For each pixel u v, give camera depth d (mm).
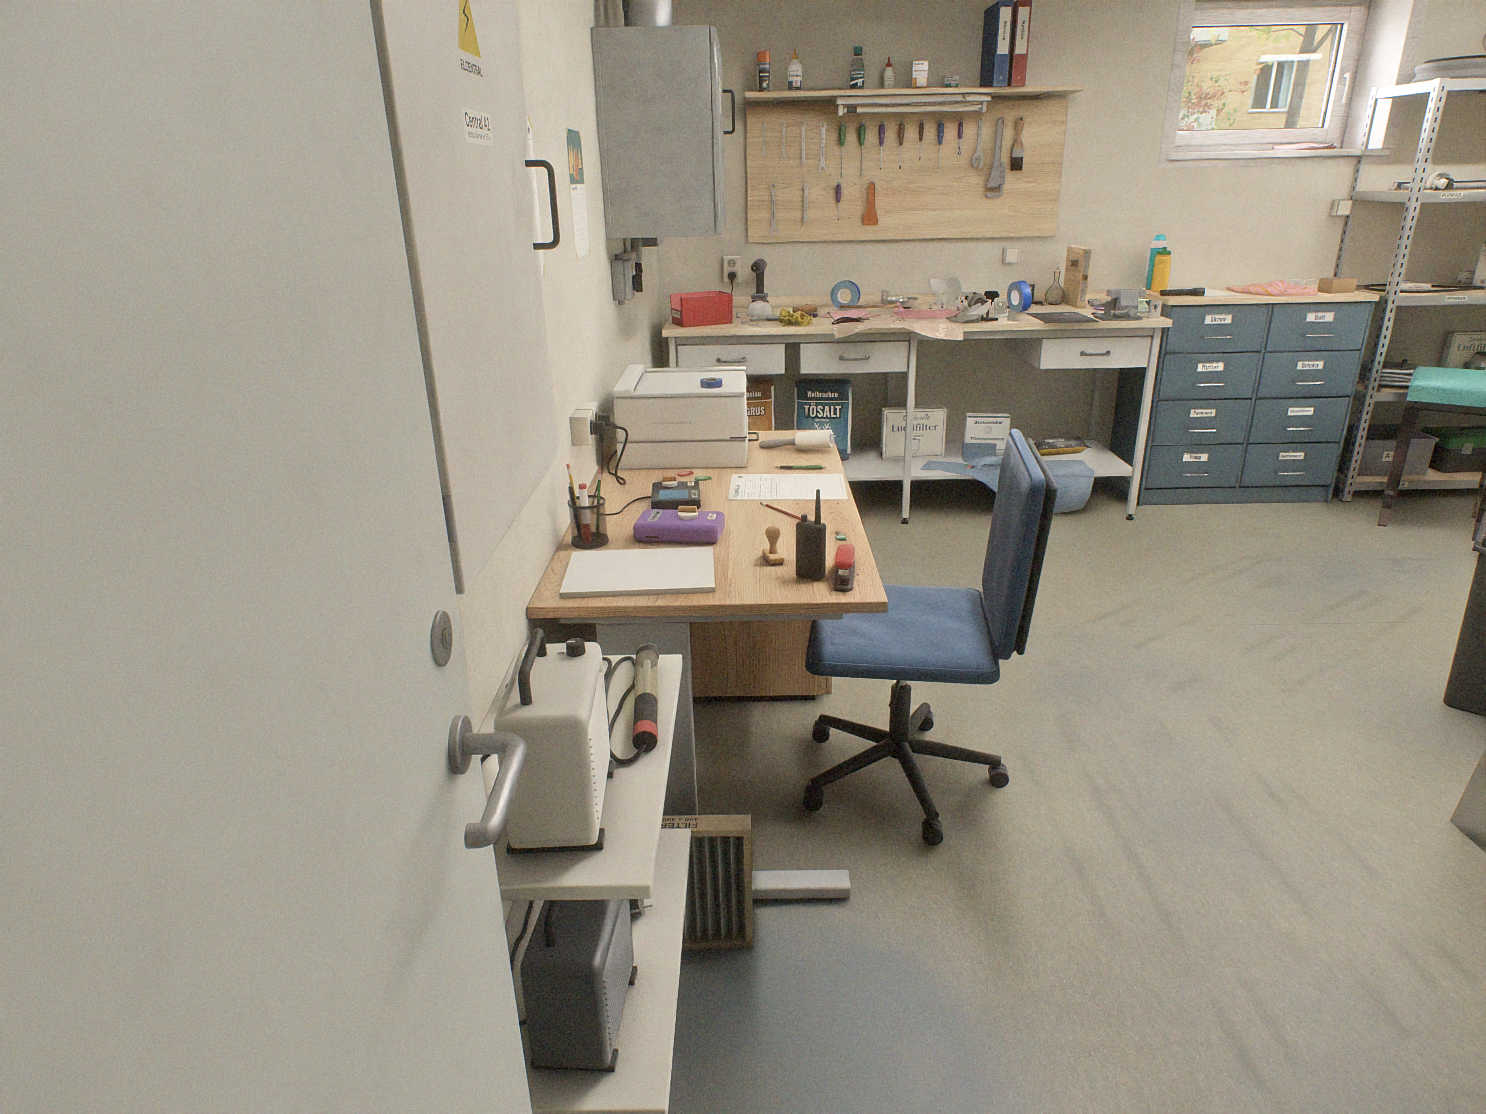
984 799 2363
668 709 1473
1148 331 3920
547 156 2002
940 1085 1624
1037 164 4236
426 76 897
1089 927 1956
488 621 1499
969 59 4107
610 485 2433
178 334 415
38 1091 319
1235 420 4247
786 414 4701
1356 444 4291
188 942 409
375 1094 614
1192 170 4270
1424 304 4060
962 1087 1619
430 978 732
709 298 3921
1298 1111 1566
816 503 1781
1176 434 4273
